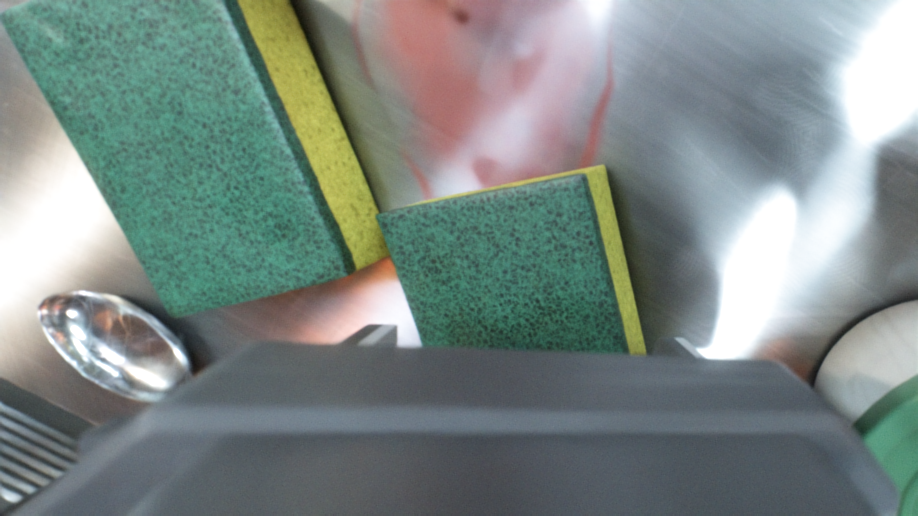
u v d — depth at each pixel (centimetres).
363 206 18.7
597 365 8.8
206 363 22.6
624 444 6.9
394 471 5.8
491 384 7.6
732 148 17.7
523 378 7.9
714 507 5.9
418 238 16.5
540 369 8.4
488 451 6.4
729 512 5.8
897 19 16.1
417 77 17.9
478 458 6.2
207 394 6.4
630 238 19.1
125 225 17.1
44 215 21.0
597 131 17.9
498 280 16.6
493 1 17.0
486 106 18.0
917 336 15.8
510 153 18.4
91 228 21.0
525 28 17.1
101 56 15.4
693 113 17.5
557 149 18.3
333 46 17.9
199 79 15.4
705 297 19.5
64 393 23.9
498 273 16.5
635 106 17.6
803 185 17.9
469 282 16.7
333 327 21.5
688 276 19.3
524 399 7.3
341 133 18.4
